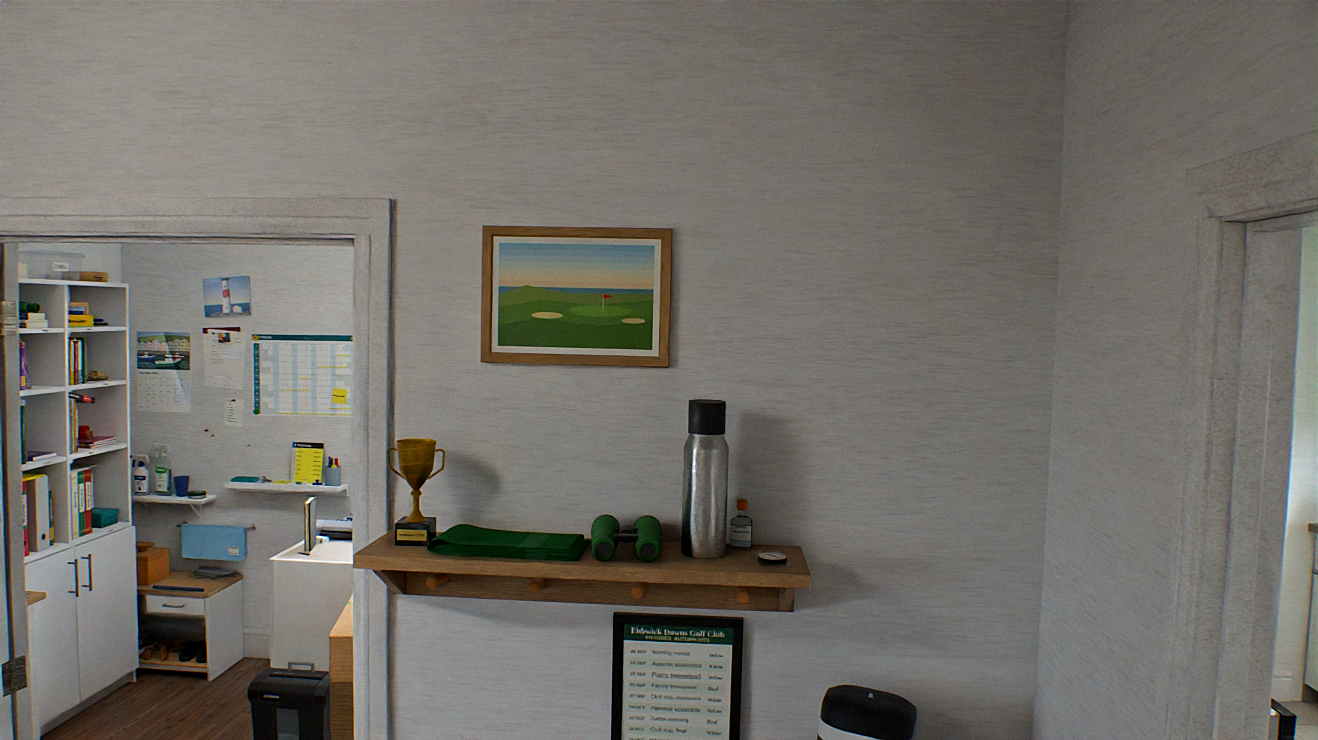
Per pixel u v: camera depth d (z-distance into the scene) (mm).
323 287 4806
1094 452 1552
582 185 1795
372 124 1815
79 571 4092
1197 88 1227
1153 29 1359
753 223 1778
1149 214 1368
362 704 1871
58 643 3953
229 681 4603
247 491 4883
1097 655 1506
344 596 3913
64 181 1864
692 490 1693
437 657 1867
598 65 1780
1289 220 1062
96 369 4457
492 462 1837
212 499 4866
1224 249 1159
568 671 1850
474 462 1839
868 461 1788
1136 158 1415
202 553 4859
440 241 1819
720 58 1764
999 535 1780
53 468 4035
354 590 1870
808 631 1814
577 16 1777
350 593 3911
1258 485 1160
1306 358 4499
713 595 1804
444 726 1874
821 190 1766
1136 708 1356
